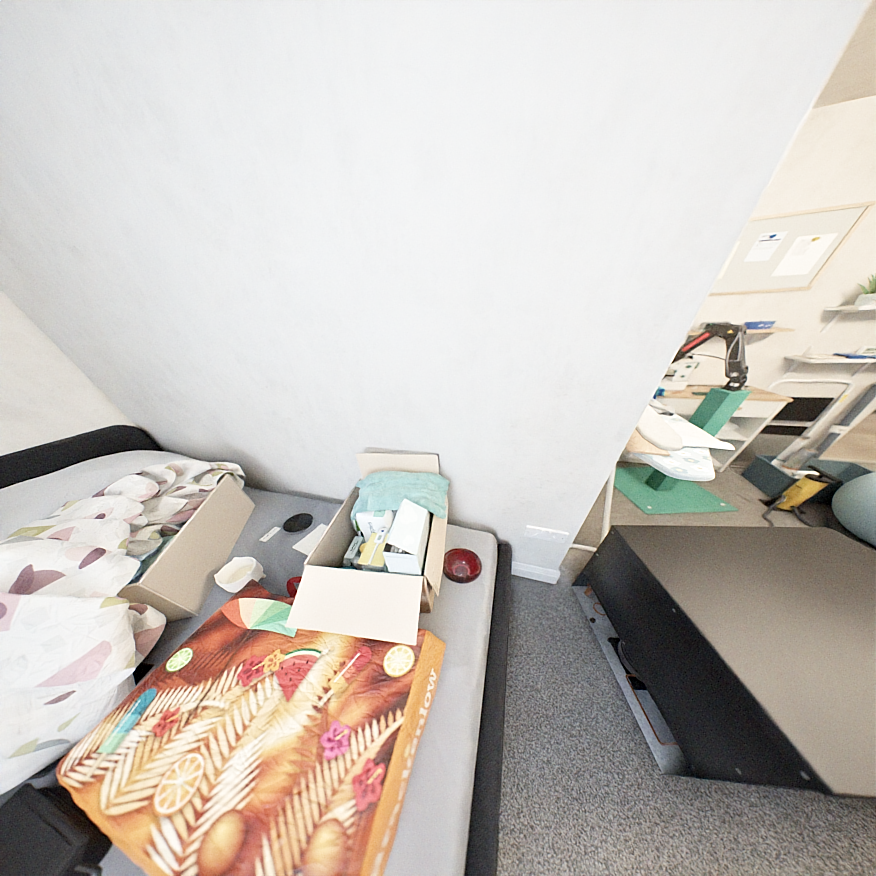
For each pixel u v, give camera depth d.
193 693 0.499
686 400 1.660
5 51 0.518
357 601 0.572
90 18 0.453
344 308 0.655
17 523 0.838
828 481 1.347
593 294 0.495
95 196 0.656
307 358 0.789
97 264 0.792
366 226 0.530
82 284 0.864
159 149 0.549
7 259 0.891
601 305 0.502
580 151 0.391
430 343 0.648
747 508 1.546
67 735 0.507
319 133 0.462
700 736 0.564
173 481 0.931
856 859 0.572
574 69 0.349
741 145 0.349
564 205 0.431
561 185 0.418
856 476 1.572
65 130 0.579
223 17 0.409
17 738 0.460
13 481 1.036
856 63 0.899
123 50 0.467
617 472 1.939
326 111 0.442
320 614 0.567
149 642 0.638
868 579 0.636
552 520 0.936
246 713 0.471
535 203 0.440
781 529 0.788
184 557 0.770
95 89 0.515
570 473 0.779
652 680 0.695
